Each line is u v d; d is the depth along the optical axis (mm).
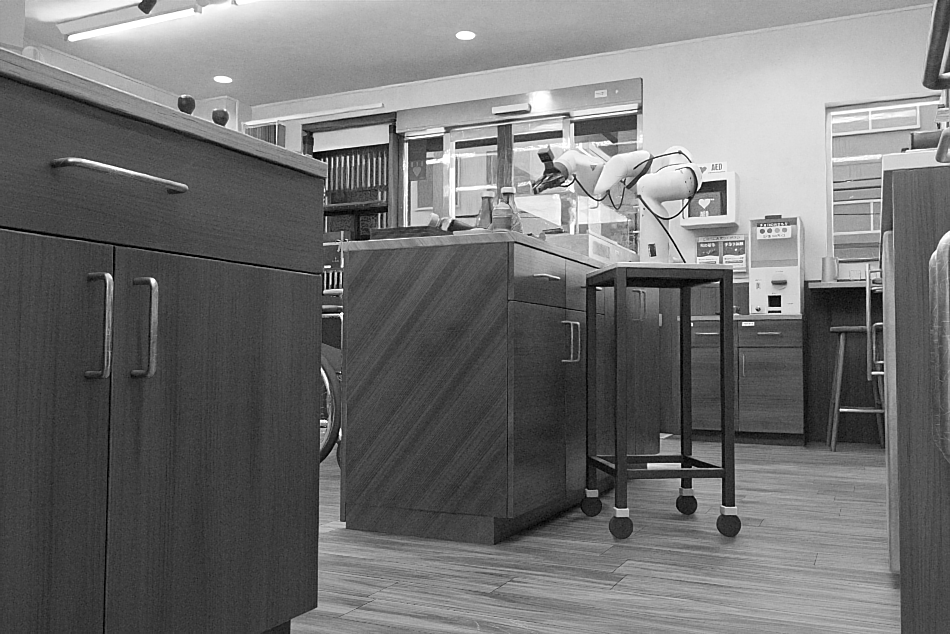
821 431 5405
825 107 5606
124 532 1145
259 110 7494
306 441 1514
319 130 7297
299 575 1489
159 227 1210
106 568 1119
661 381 5855
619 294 2530
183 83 6900
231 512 1335
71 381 1074
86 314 1096
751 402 5196
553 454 2696
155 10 5337
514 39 5899
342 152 7371
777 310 5223
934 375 541
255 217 1398
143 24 5428
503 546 2398
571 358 2765
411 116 6790
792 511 2965
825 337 5422
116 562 1133
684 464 2891
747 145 5696
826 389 5405
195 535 1264
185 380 1251
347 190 7330
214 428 1304
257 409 1395
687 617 1755
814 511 2967
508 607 1818
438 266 2528
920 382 1444
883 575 2102
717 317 5298
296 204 1498
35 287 1030
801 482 3650
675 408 5806
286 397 1465
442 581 2024
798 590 1963
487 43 5978
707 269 2584
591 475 2849
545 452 2631
